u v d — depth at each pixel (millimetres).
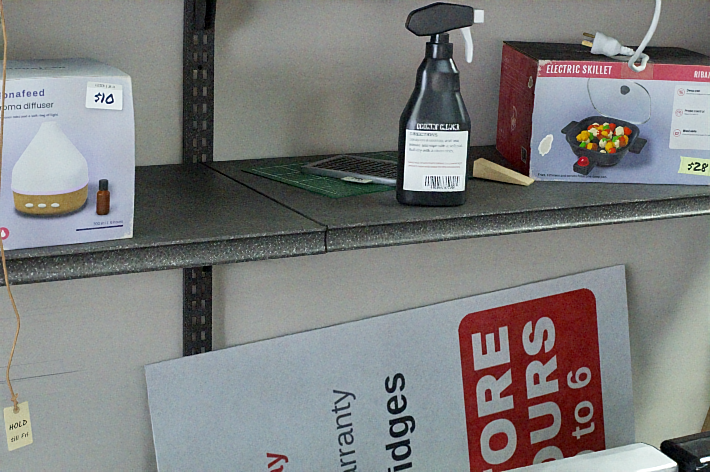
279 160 1929
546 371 2287
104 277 1890
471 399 2215
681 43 2313
